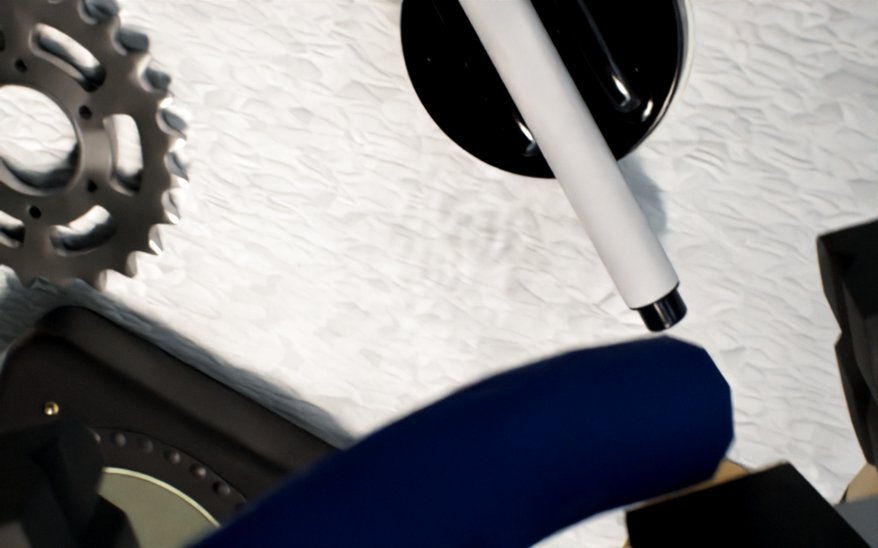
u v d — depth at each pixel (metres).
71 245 0.347
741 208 0.297
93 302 0.352
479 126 0.294
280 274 0.334
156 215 0.330
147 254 0.342
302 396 0.348
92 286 0.343
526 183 0.308
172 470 0.339
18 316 0.360
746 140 0.291
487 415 0.063
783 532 0.064
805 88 0.284
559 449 0.064
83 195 0.333
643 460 0.068
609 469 0.066
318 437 0.346
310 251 0.329
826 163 0.289
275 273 0.334
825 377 0.306
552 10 0.280
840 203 0.291
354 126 0.314
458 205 0.315
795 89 0.284
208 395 0.342
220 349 0.348
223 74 0.318
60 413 0.342
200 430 0.334
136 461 0.341
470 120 0.294
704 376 0.072
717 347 0.311
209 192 0.330
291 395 0.348
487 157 0.296
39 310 0.358
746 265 0.302
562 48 0.282
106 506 0.125
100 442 0.342
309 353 0.342
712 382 0.072
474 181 0.311
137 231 0.333
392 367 0.336
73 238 0.346
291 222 0.328
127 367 0.339
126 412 0.336
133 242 0.335
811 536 0.063
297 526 0.056
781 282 0.301
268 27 0.310
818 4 0.277
